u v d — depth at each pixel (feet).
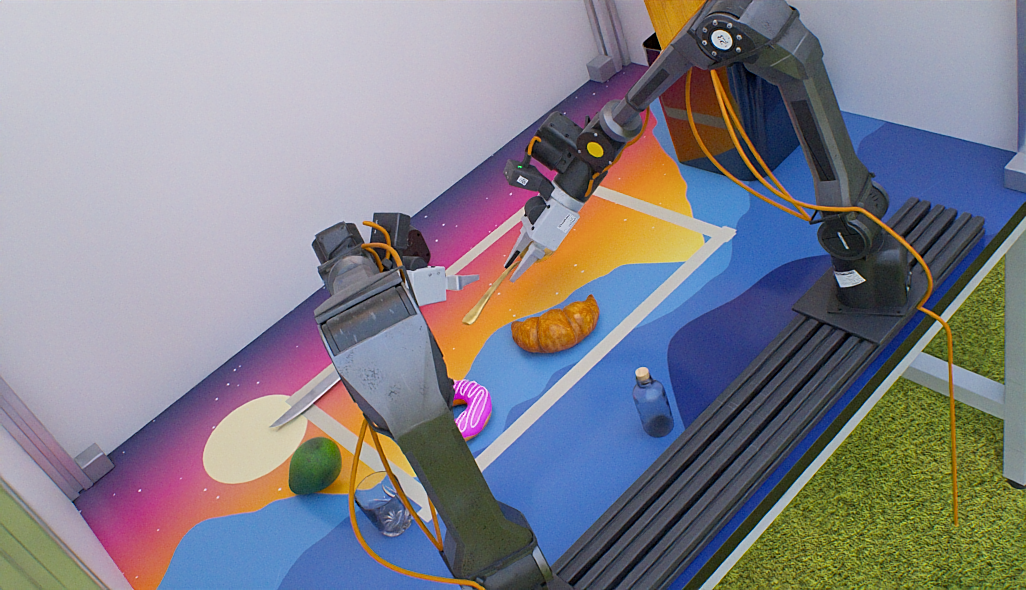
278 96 5.063
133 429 5.135
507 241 5.386
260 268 5.319
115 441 5.090
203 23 4.688
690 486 3.709
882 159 4.926
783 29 3.434
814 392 3.876
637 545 3.589
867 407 4.084
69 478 4.876
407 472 4.348
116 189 4.677
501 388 4.557
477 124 5.952
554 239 4.534
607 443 4.121
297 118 5.173
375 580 3.962
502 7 5.790
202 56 4.738
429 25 5.509
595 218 5.295
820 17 5.038
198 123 4.835
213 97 4.841
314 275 5.554
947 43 4.566
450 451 2.772
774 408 3.863
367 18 5.246
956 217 4.462
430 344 2.685
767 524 3.845
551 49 6.134
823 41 5.124
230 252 5.173
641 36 6.188
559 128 4.374
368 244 3.449
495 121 6.034
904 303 3.986
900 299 3.969
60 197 4.519
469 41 5.718
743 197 5.043
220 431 4.946
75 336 4.776
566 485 4.023
